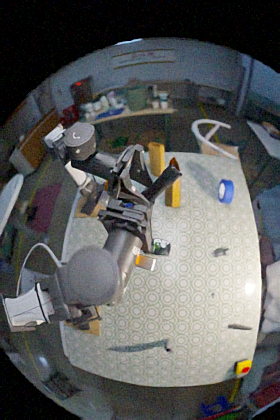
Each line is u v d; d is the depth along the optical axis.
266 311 0.813
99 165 0.251
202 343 0.514
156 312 0.563
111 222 0.207
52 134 0.262
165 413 0.812
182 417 0.746
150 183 0.342
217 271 0.611
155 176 0.765
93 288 0.120
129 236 0.215
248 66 0.743
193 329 0.537
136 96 1.006
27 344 1.019
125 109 1.261
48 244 1.591
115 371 0.459
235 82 1.602
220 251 0.622
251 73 0.962
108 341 0.515
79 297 0.113
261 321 0.886
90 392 0.900
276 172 1.951
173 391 1.017
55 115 1.913
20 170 1.789
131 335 0.529
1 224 0.625
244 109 2.292
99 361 0.473
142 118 2.410
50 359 1.029
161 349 0.509
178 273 0.612
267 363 0.808
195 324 0.544
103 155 0.250
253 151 2.091
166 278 0.607
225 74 1.586
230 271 0.609
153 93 1.192
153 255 0.637
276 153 1.091
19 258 1.519
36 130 1.520
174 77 1.997
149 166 0.790
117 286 0.125
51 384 0.540
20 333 1.067
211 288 0.590
